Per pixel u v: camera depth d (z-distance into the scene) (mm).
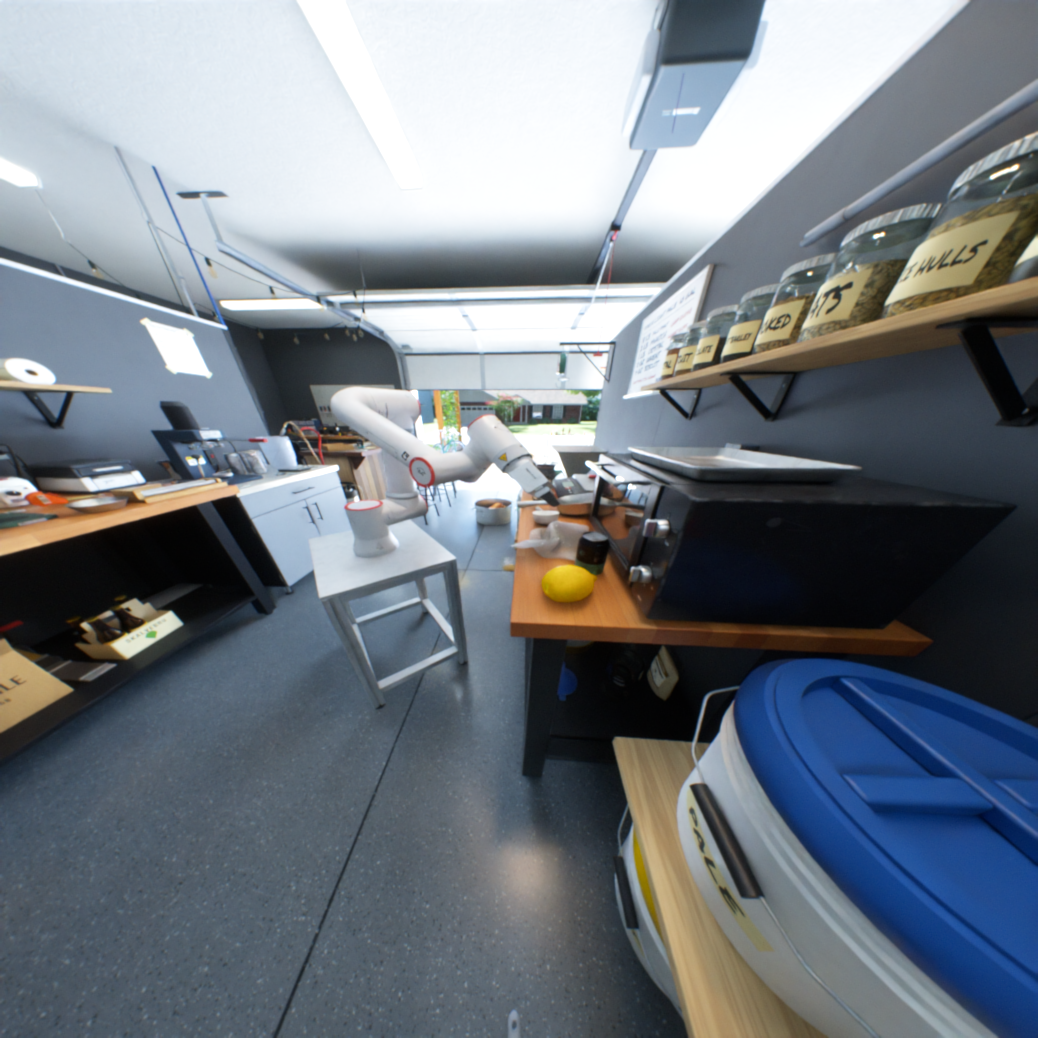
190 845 709
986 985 155
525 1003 519
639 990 531
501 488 4279
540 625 427
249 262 1953
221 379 1817
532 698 595
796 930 253
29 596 1140
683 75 905
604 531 652
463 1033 493
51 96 1157
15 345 1087
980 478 361
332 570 849
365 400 712
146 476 1477
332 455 2309
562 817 760
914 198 435
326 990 530
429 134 1308
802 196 619
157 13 918
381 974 545
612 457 647
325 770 860
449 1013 510
